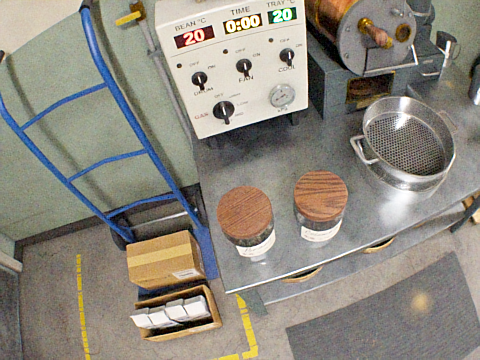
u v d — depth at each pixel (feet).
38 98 2.729
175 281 4.090
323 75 2.223
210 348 3.648
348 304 3.679
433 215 1.973
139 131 2.704
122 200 4.726
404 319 3.330
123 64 2.827
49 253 4.895
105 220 3.760
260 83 2.084
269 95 2.176
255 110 2.291
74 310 4.176
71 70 2.641
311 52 2.344
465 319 2.989
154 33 2.649
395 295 3.567
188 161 4.389
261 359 3.461
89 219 4.867
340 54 1.989
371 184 2.155
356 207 2.118
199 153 2.649
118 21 2.212
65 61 2.525
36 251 4.966
